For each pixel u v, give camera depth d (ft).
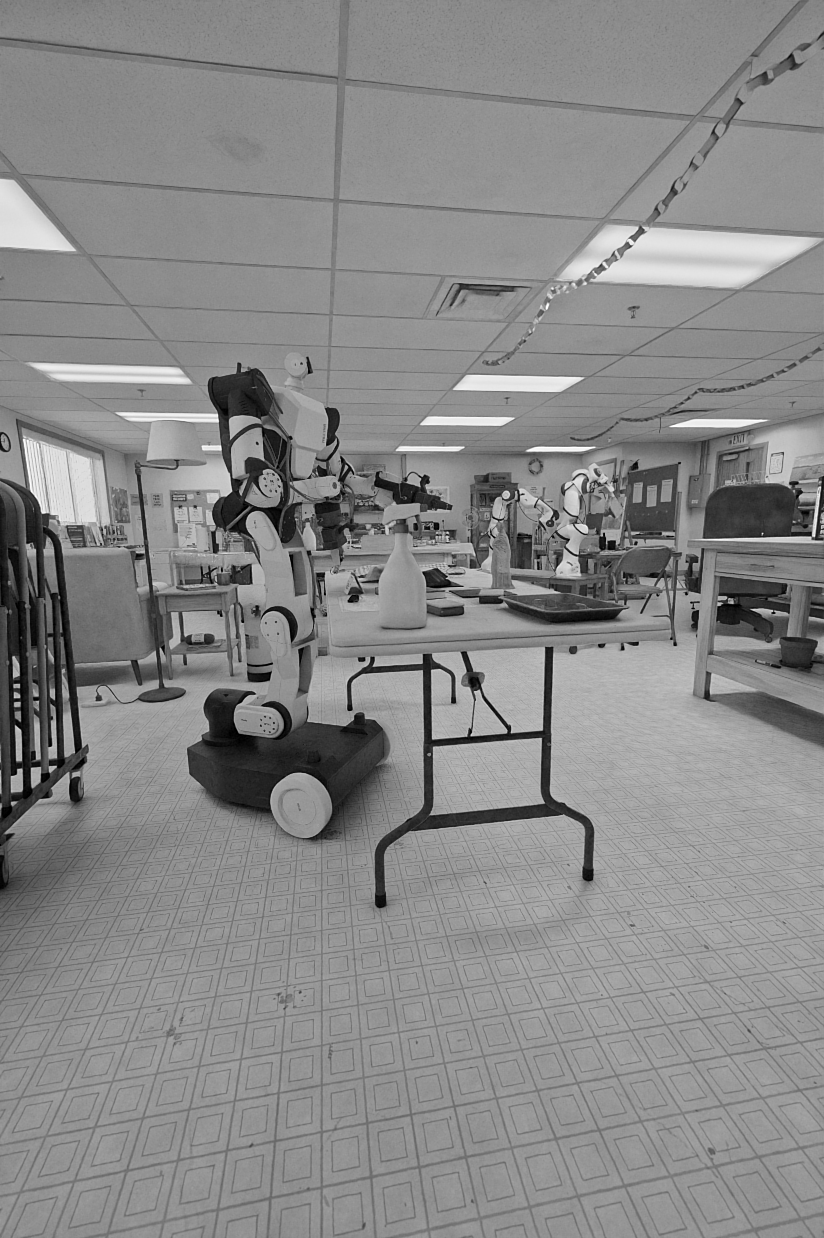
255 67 5.291
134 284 9.776
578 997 3.576
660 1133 2.782
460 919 4.299
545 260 9.176
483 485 32.286
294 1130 2.826
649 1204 2.499
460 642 3.630
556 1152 2.706
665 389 18.224
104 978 3.810
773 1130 2.791
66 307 10.738
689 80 5.547
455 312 11.240
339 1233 2.417
